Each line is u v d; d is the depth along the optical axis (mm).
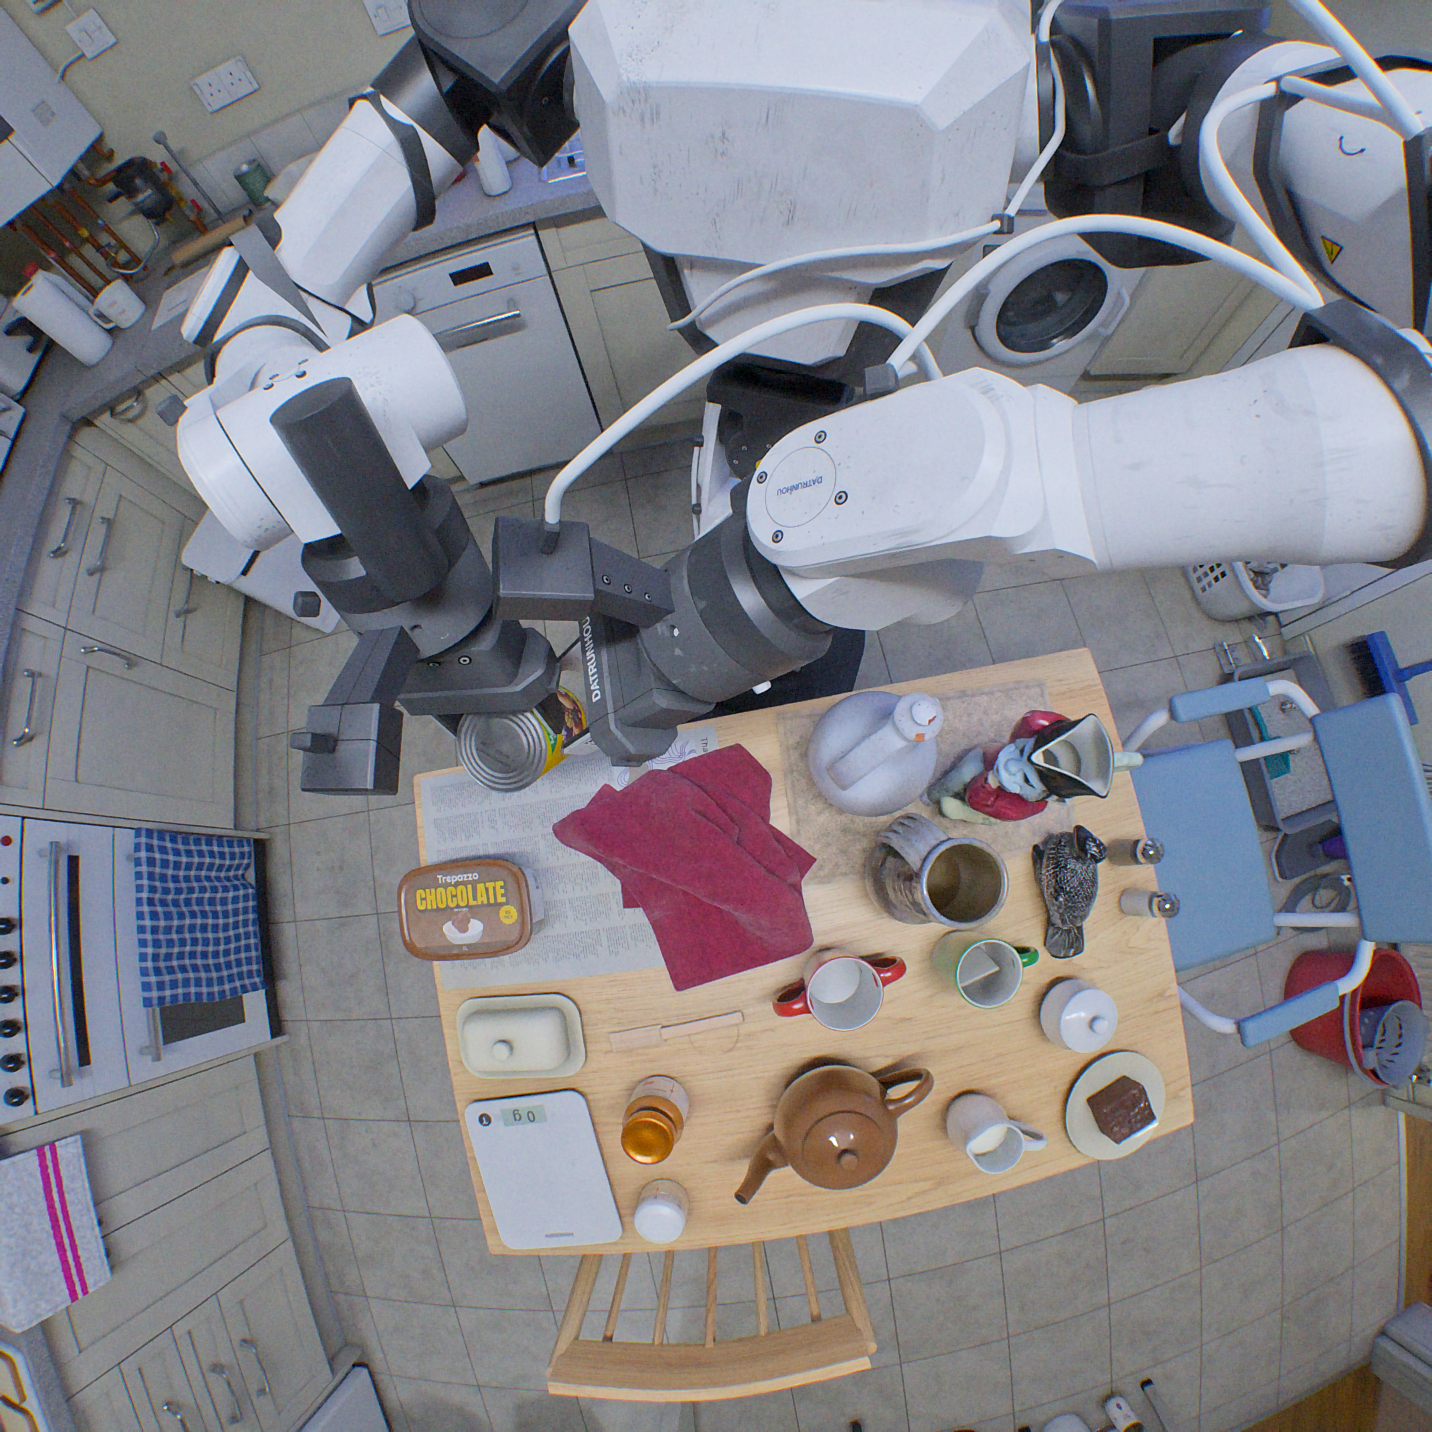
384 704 248
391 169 287
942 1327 1056
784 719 735
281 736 1648
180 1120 982
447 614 290
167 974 1011
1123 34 148
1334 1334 822
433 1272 1212
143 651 1202
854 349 383
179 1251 828
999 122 202
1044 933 639
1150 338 1353
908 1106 521
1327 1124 1029
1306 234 135
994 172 229
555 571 237
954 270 1139
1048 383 1589
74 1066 768
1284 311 1052
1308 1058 1093
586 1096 648
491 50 234
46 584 938
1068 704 703
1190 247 124
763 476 228
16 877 769
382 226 317
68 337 862
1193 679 1400
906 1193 578
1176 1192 1065
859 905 674
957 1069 611
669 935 684
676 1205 561
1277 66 111
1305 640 1295
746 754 719
